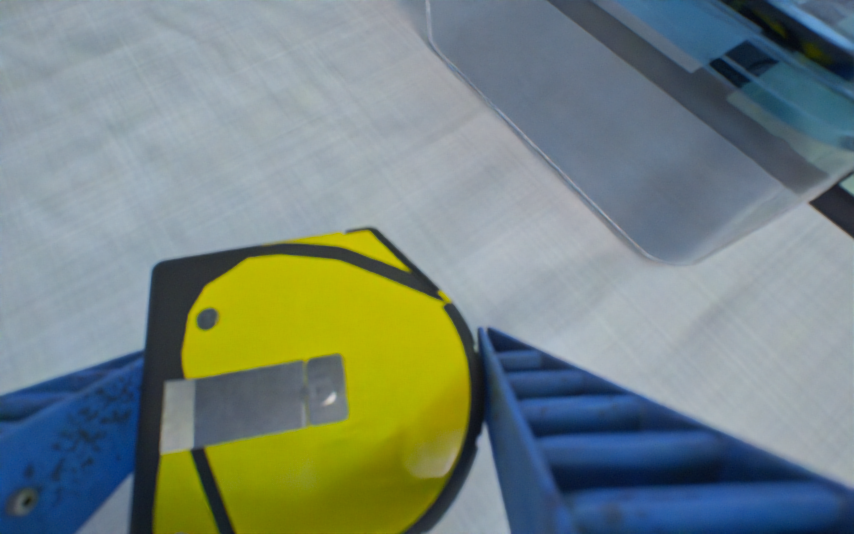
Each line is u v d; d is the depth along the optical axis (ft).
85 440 0.253
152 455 0.276
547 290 0.483
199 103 0.597
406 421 0.281
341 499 0.264
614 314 0.472
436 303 0.311
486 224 0.520
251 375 0.289
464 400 0.285
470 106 0.606
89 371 0.292
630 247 0.510
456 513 0.385
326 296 0.315
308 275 0.322
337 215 0.521
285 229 0.511
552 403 0.216
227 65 0.632
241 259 0.328
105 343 0.446
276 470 0.271
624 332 0.464
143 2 0.691
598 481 0.183
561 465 0.181
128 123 0.578
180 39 0.654
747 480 0.172
